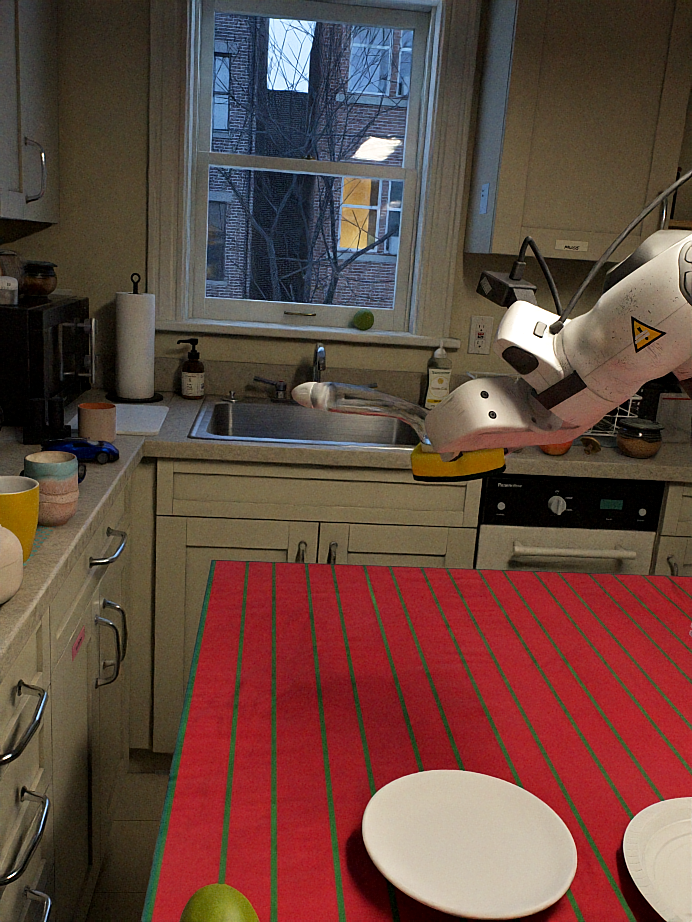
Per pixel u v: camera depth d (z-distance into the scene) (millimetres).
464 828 737
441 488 1988
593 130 2085
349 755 858
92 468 1622
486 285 839
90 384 2386
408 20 2418
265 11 2383
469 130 2349
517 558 2046
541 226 2134
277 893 669
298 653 1064
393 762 851
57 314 1963
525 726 935
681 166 2437
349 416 2401
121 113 2283
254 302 2538
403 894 678
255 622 1142
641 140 2100
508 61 2049
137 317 2237
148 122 2294
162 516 1943
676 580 1408
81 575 1427
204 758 836
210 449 1890
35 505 1126
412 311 2519
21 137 1881
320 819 759
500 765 859
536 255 833
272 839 729
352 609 1205
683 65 2055
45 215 2188
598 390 728
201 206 2456
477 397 769
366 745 877
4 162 1772
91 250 2366
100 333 2425
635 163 2113
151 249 2359
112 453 1659
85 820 1564
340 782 814
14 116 1849
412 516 1992
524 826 742
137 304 2229
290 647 1078
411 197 2497
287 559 1994
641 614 1260
